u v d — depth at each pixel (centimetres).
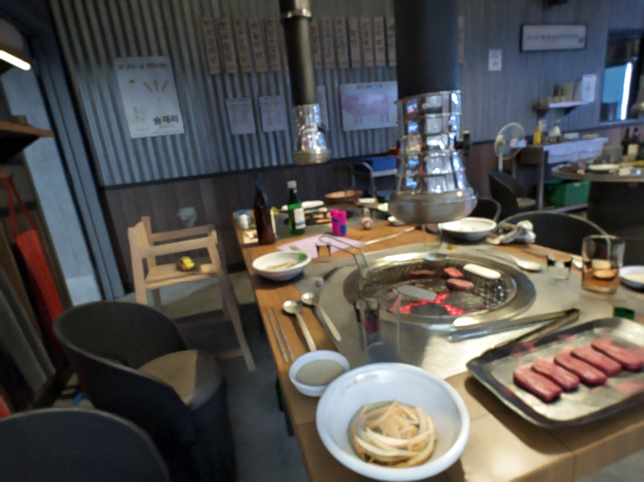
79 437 68.6
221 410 107.6
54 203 265.3
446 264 94.3
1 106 169.4
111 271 292.1
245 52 290.9
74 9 252.9
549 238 149.8
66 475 67.3
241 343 172.8
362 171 323.5
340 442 37.5
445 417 39.1
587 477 106.3
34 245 166.3
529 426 39.4
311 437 41.1
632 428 37.8
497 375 47.1
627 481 103.9
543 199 407.0
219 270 165.0
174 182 297.8
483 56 358.1
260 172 317.2
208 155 302.0
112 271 292.3
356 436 38.9
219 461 108.6
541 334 56.4
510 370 47.8
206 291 291.5
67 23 253.2
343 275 91.4
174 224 305.2
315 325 67.1
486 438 38.4
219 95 293.3
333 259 105.2
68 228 271.9
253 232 153.8
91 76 264.7
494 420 40.7
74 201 279.0
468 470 35.0
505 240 99.6
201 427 99.7
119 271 298.0
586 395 42.1
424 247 107.2
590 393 42.3
